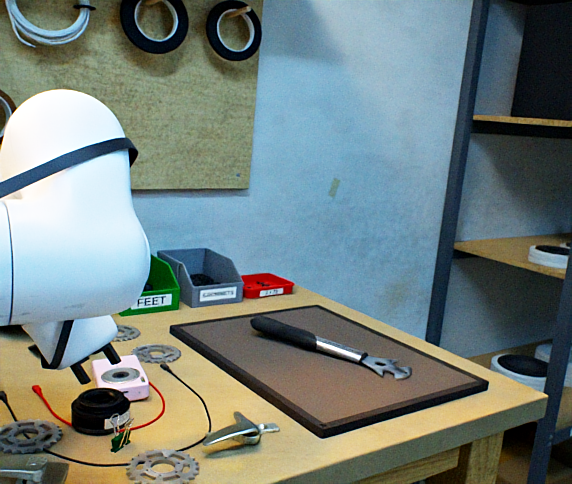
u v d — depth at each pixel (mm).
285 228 1473
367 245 1628
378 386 870
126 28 1112
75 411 714
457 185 1719
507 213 1919
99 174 407
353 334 1066
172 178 1266
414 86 1597
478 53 1651
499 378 960
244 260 1429
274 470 671
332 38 1428
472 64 1651
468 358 1950
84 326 622
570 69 1512
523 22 1770
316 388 849
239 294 1223
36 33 1071
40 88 1093
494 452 933
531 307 2100
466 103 1673
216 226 1370
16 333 987
